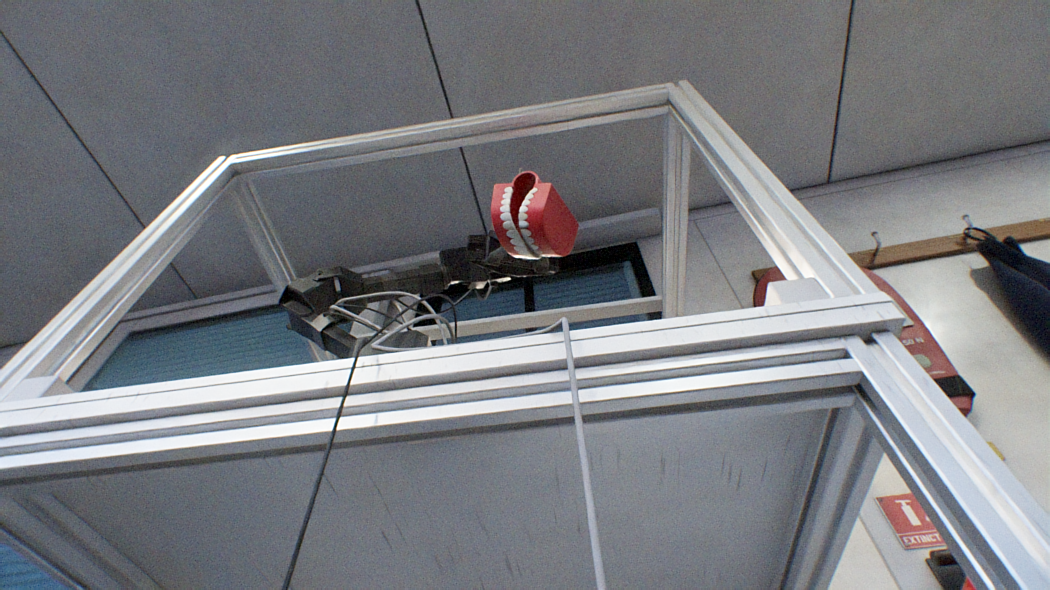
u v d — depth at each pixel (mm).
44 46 1588
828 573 598
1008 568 292
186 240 843
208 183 925
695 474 554
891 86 1669
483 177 1847
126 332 2005
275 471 547
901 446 382
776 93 1681
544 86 1665
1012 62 1628
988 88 1674
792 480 561
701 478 558
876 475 1056
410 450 463
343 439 453
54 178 1841
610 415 445
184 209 851
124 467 487
